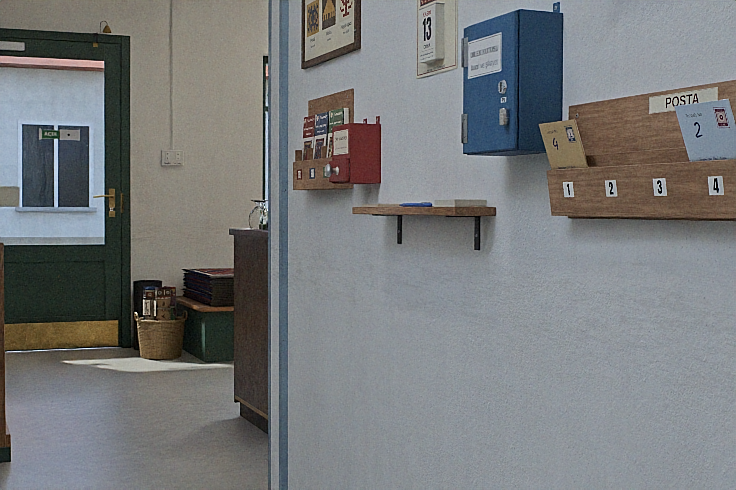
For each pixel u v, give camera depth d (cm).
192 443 444.9
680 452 160.0
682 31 158.8
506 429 209.6
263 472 396.7
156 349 689.1
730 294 149.6
